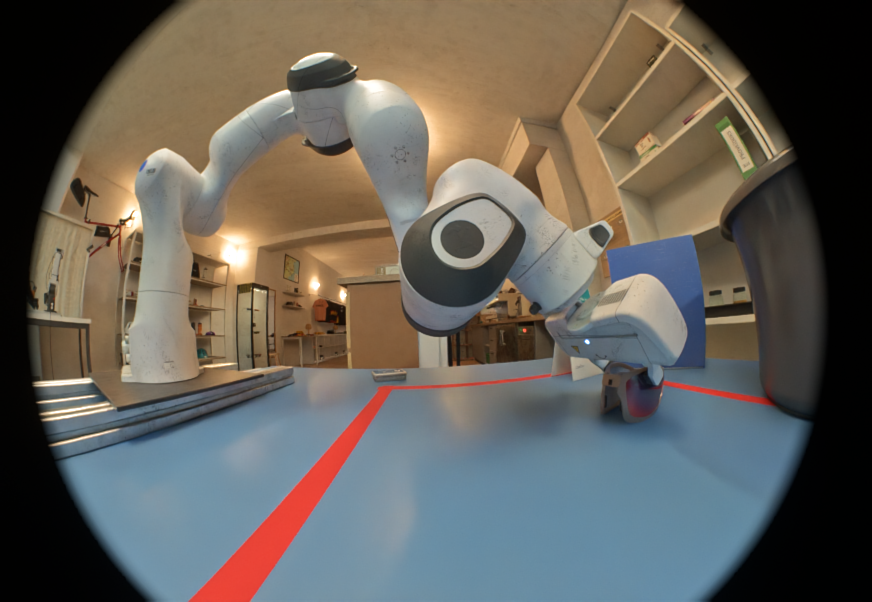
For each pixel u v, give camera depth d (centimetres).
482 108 136.0
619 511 7.2
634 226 73.3
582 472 12.7
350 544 8.1
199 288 249.3
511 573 5.7
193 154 107.2
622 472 10.7
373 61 87.8
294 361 528.6
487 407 32.1
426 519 10.7
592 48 51.8
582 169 126.9
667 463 8.8
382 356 130.5
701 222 44.7
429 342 135.4
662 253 31.6
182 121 65.4
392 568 6.6
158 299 18.6
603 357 21.2
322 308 637.6
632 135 63.5
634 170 60.4
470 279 15.8
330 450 19.5
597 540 5.9
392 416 30.3
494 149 187.9
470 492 13.3
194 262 218.3
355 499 12.5
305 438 21.5
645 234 73.1
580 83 87.5
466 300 16.7
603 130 69.1
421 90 118.8
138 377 14.1
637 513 6.2
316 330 670.6
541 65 82.8
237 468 12.6
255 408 28.4
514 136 159.7
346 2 36.6
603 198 113.5
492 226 16.3
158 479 5.9
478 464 17.1
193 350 26.5
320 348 641.9
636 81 42.8
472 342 579.2
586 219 134.4
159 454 8.6
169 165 14.5
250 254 339.9
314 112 24.5
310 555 6.5
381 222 340.9
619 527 6.0
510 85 108.0
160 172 13.4
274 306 453.7
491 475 15.2
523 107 128.5
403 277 18.0
